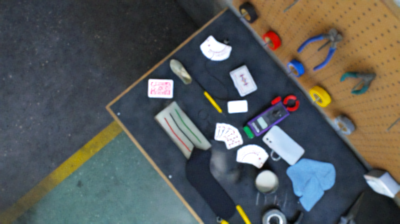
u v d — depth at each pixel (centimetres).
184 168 147.0
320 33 93.9
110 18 241.2
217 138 147.5
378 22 70.1
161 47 239.6
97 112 237.1
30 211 233.2
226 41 149.2
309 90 133.3
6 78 239.0
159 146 147.6
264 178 146.2
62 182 234.3
